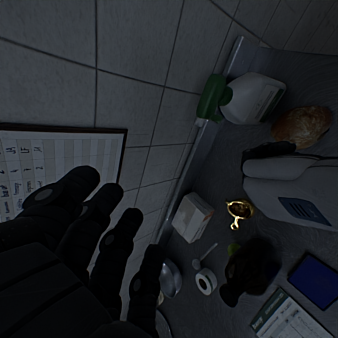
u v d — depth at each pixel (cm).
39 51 27.2
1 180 32.4
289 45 65.8
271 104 47.3
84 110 34.2
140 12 31.9
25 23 25.4
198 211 66.1
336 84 42.8
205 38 42.4
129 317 13.4
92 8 28.2
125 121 40.5
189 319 91.1
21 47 26.2
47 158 34.3
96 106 35.1
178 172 67.2
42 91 29.4
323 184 18.5
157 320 108.9
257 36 53.2
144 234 78.3
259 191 26.1
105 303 11.9
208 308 80.8
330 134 44.1
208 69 47.9
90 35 29.4
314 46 77.2
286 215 25.5
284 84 47.2
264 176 24.6
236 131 58.5
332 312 50.6
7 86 27.2
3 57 25.8
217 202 68.0
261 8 48.7
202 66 46.1
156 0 32.6
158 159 55.3
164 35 36.2
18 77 27.3
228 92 35.8
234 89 37.2
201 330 86.1
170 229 86.2
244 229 62.1
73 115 33.5
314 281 50.6
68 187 11.3
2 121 28.9
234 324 72.4
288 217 25.5
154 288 14.6
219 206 67.7
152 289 14.4
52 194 10.7
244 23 47.6
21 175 33.5
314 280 50.5
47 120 31.7
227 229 66.9
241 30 48.2
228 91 35.8
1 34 24.9
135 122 42.3
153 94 41.3
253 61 52.9
